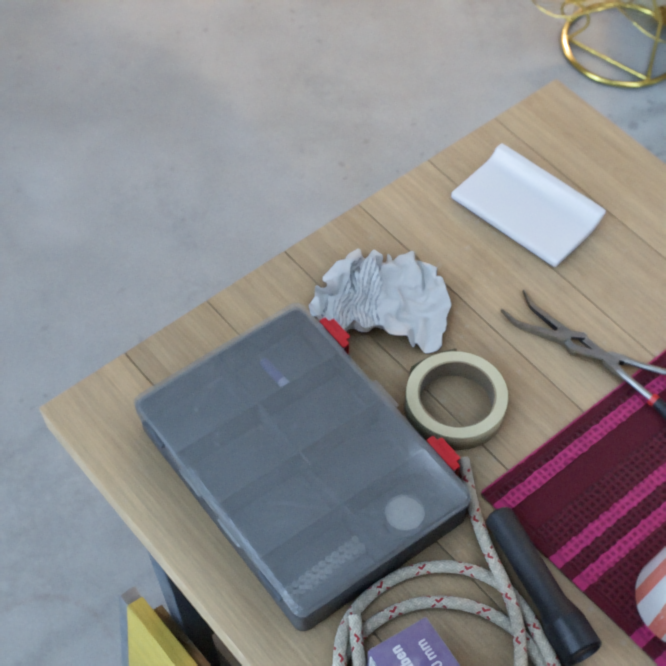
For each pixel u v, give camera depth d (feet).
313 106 7.849
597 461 3.595
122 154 7.622
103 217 7.359
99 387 3.720
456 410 3.691
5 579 6.146
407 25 8.249
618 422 3.665
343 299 3.851
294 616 3.209
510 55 8.111
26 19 8.251
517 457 3.610
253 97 7.886
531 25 8.264
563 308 3.890
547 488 3.548
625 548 3.452
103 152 7.629
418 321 3.801
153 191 7.468
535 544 3.456
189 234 7.297
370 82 7.966
